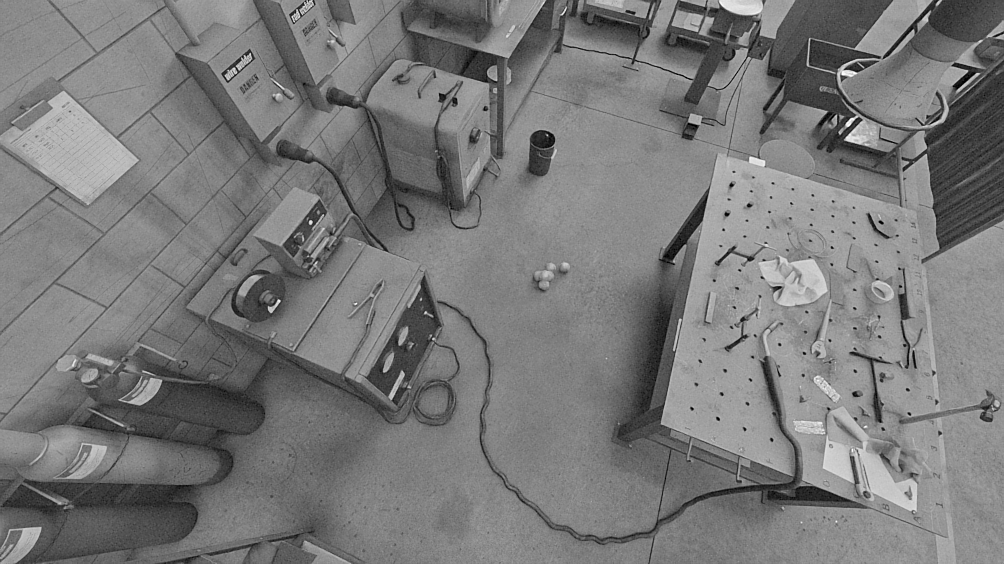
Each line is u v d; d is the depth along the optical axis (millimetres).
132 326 1597
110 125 1304
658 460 2256
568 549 2048
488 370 2457
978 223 2236
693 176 3238
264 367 2419
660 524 2092
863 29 3301
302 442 2236
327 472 2172
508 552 2034
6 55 1043
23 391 1330
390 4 2385
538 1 2747
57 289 1322
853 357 1664
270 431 2256
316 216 1676
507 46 2507
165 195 1543
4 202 1134
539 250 2866
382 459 2210
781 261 1830
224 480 2138
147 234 1530
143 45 1313
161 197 1532
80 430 1399
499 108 2857
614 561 2032
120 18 1234
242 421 2095
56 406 1439
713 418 1532
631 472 2223
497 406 2361
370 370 1718
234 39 1454
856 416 1554
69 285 1349
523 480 2186
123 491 1805
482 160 2930
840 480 1447
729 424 1524
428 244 2857
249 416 2135
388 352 1834
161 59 1375
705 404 1555
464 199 2851
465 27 2583
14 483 1390
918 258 1903
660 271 2820
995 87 2443
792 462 1470
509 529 2080
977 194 2308
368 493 2133
